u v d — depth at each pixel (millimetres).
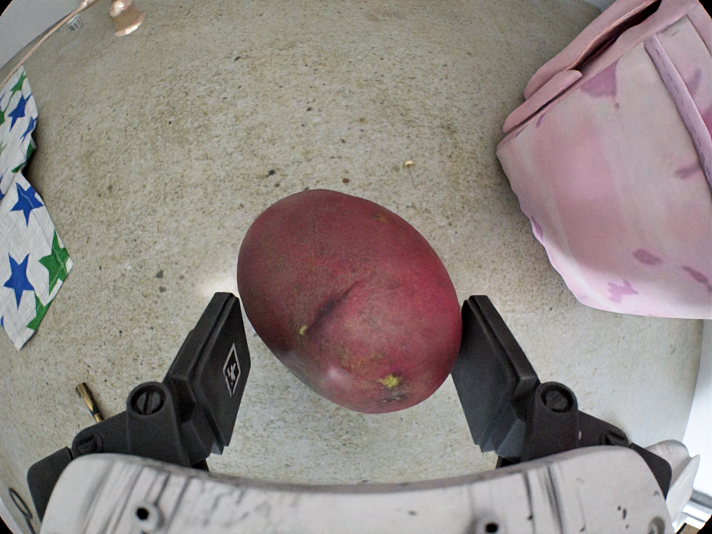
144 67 149
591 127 77
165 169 149
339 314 74
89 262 140
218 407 74
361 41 166
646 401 183
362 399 78
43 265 133
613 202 78
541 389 64
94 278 141
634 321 182
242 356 99
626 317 180
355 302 74
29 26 105
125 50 147
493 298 166
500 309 166
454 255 165
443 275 91
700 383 194
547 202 114
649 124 53
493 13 183
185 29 154
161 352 144
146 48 150
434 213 165
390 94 166
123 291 143
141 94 149
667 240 61
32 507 104
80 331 137
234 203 153
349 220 89
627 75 55
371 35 168
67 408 131
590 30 91
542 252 172
